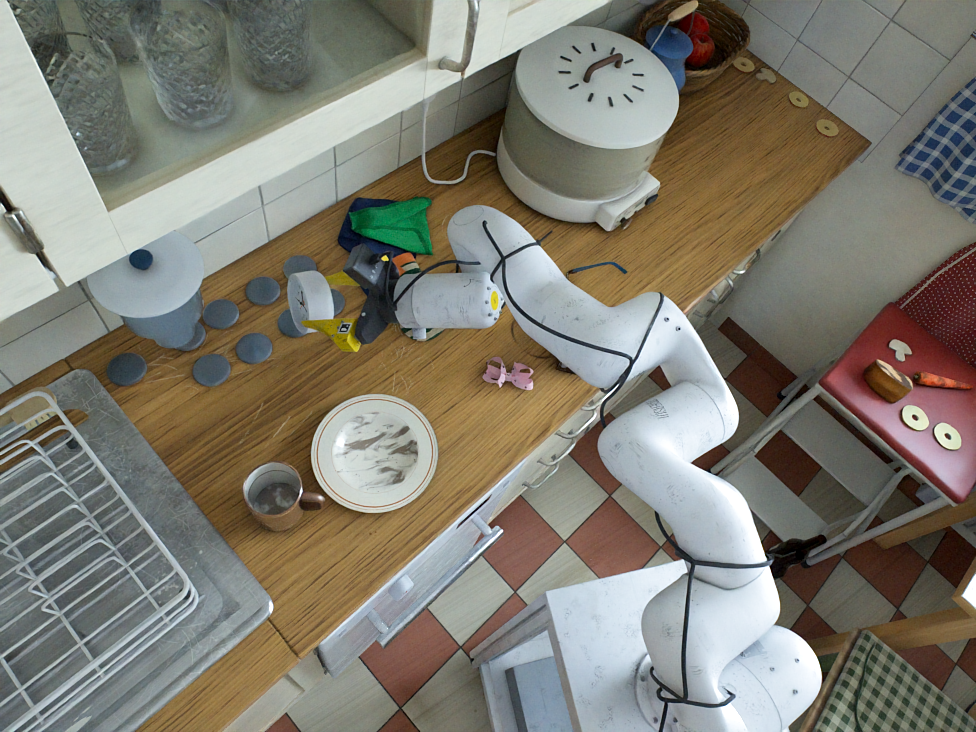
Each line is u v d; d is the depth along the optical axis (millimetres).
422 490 1083
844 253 1940
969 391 1720
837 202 1868
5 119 443
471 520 1311
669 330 795
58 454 1040
